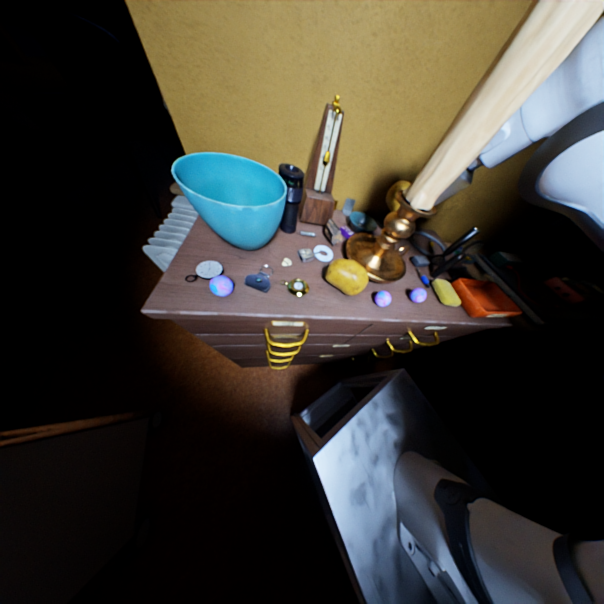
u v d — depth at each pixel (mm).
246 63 316
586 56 192
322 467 322
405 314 360
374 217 604
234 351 504
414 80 348
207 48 302
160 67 316
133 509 544
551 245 834
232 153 420
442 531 253
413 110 383
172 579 556
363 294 360
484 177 523
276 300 291
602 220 202
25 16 1637
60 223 1117
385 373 556
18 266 924
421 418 423
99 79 1083
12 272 903
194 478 670
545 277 695
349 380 781
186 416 757
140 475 587
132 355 830
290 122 381
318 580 623
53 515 374
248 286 292
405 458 357
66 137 980
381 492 326
